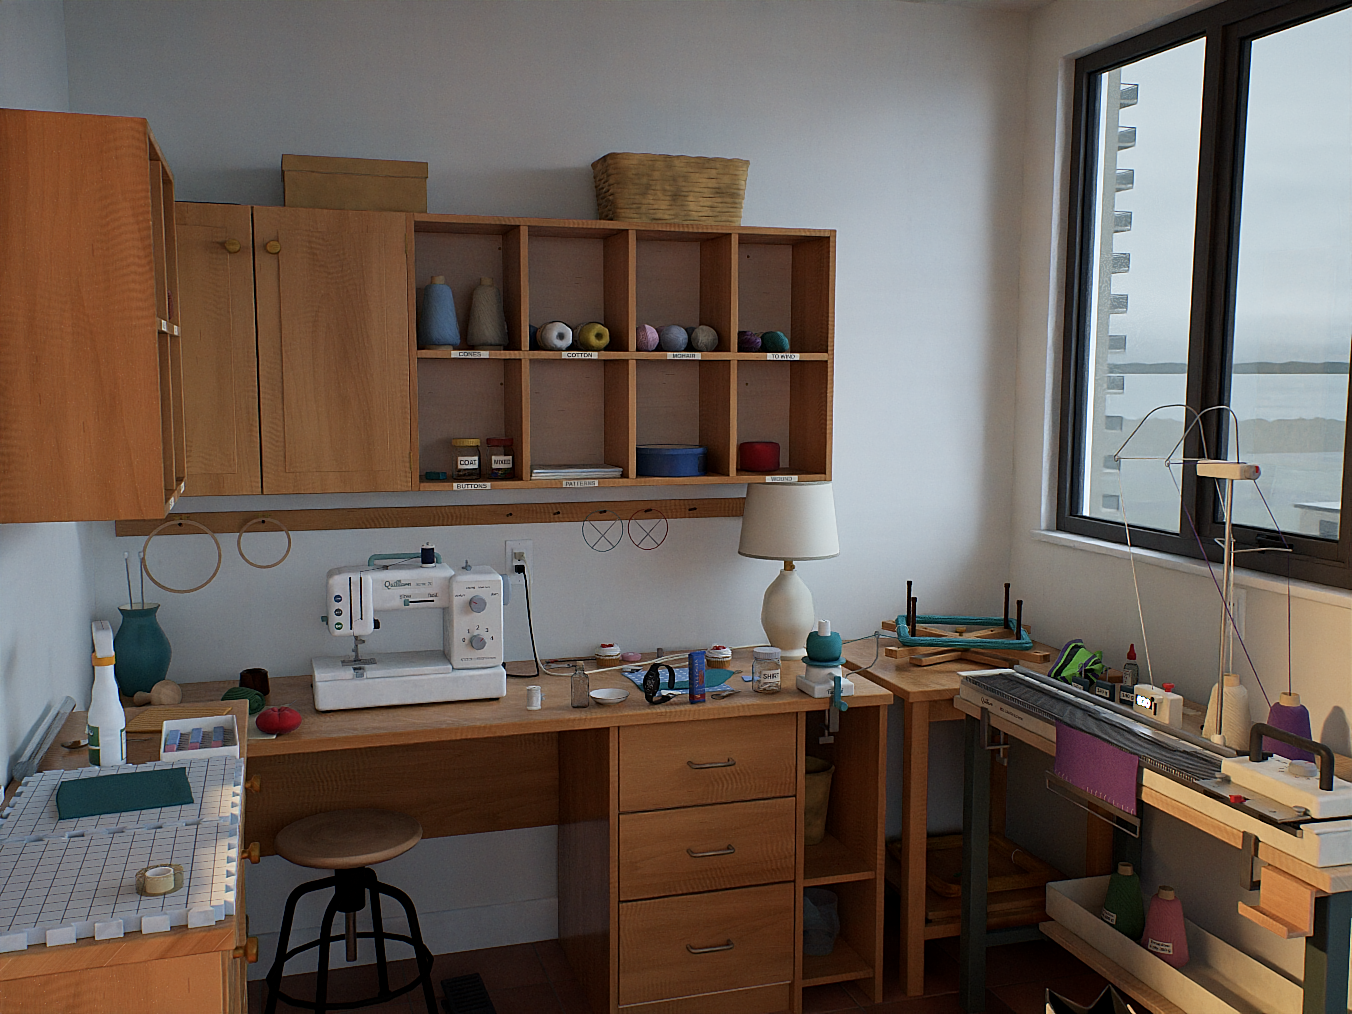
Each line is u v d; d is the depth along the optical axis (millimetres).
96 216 1814
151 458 1867
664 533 3406
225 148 2991
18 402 1809
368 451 2890
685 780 2880
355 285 2844
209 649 3096
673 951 2915
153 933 1463
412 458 2941
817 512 3229
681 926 2915
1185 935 2830
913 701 3013
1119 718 2602
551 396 3269
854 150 3451
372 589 2826
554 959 3302
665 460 3152
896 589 3628
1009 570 3729
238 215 2761
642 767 2846
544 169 3212
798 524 3211
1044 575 3562
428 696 2851
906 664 3276
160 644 2935
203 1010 1480
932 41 3485
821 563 3551
